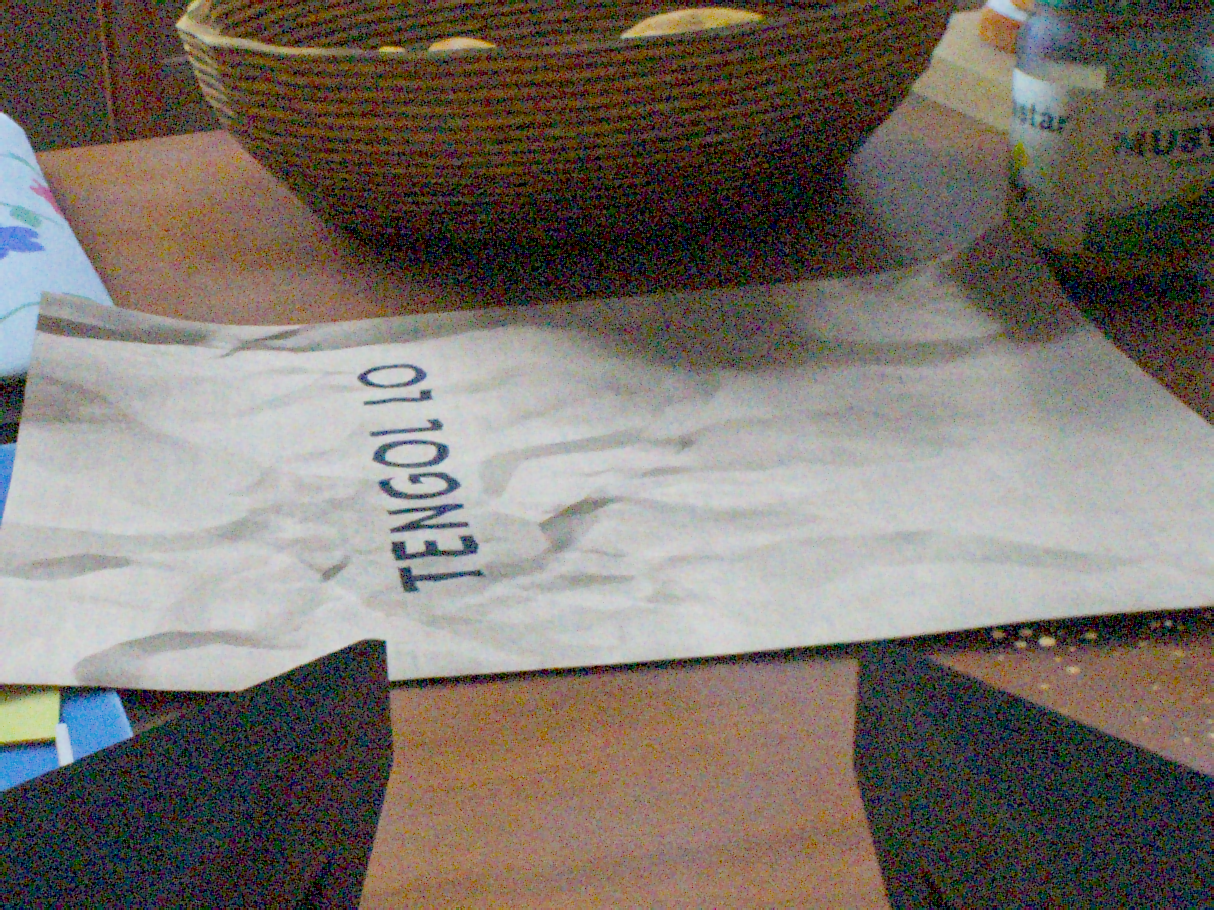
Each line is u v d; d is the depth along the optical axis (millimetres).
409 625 478
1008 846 104
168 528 534
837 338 617
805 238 707
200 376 623
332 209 741
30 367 610
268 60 695
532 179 689
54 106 2566
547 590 487
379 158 695
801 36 672
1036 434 542
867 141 806
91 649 471
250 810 110
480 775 420
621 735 429
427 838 401
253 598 496
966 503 507
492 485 544
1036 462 524
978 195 733
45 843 104
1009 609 455
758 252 698
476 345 638
